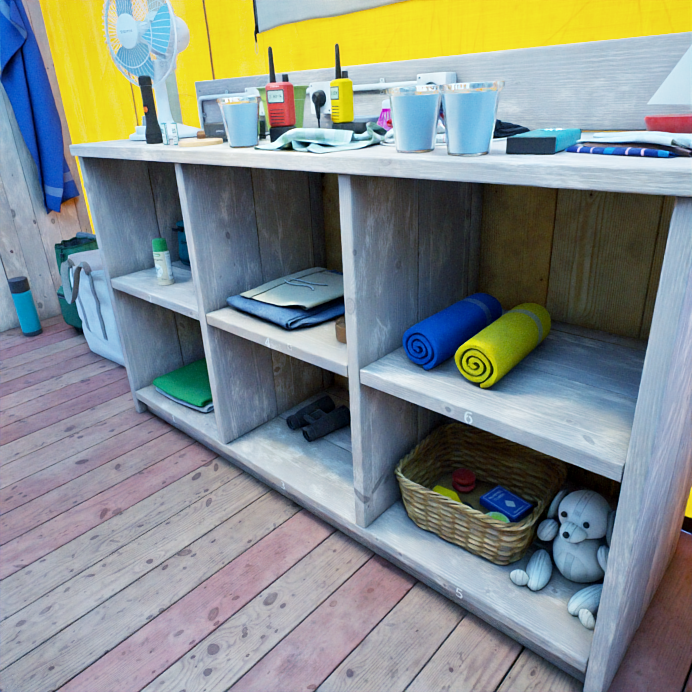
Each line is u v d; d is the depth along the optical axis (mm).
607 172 630
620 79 974
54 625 1128
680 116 849
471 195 1201
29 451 1712
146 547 1314
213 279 1366
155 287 1588
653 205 1014
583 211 1102
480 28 1213
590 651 891
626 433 814
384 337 1087
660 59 925
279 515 1390
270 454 1477
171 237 1812
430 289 1167
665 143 654
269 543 1305
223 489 1494
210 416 1672
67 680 1020
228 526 1364
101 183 1607
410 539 1171
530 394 931
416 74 1239
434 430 1312
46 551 1319
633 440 725
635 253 1062
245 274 1436
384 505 1241
